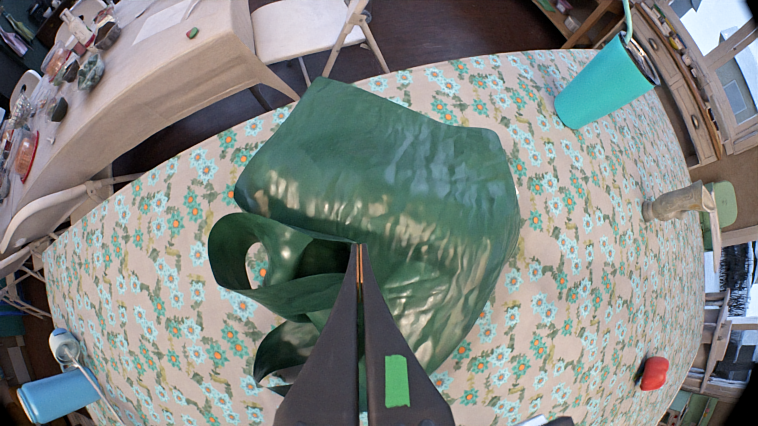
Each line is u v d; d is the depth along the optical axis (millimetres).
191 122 1103
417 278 202
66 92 328
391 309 209
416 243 204
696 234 298
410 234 206
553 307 248
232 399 203
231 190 262
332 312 101
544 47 1410
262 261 247
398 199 214
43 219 266
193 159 268
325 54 1233
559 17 1222
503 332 240
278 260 173
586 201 285
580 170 297
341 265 207
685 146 732
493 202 223
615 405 197
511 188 236
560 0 1173
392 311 208
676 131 786
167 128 1089
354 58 1234
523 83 325
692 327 225
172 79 393
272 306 180
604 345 233
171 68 365
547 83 332
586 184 292
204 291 233
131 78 335
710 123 379
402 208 211
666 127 371
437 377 226
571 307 248
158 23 377
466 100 307
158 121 485
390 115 288
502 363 230
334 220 210
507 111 308
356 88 298
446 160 258
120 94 330
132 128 439
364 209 210
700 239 297
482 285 195
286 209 230
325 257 201
